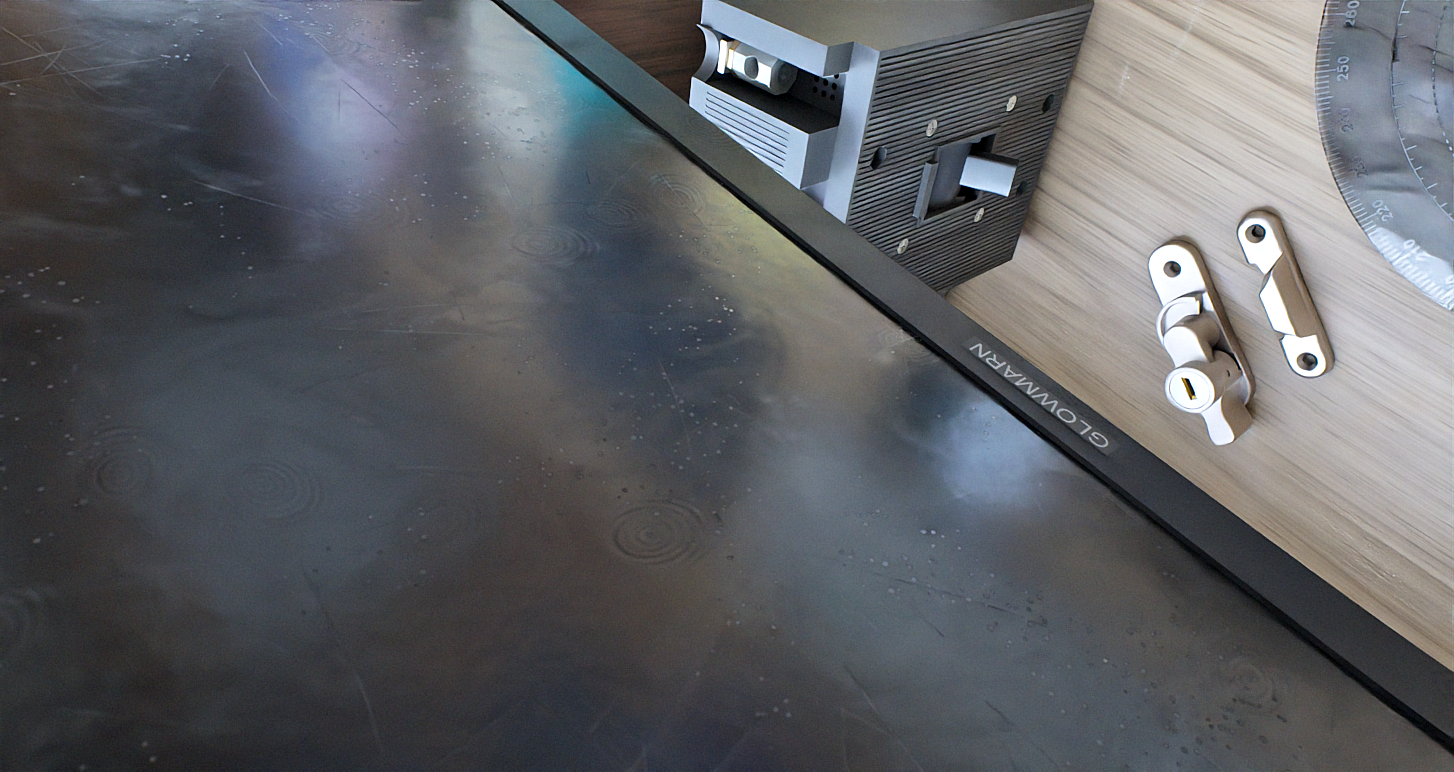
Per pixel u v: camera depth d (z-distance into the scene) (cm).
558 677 15.0
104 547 14.9
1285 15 34.6
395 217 22.1
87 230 19.6
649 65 49.7
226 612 14.6
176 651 14.0
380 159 23.5
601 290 21.8
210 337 18.3
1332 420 37.8
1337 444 38.0
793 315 22.7
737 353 21.3
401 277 20.7
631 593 16.3
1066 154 41.8
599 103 27.8
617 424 19.0
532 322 20.6
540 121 26.4
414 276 20.8
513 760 13.9
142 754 13.0
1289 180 36.1
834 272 24.4
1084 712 16.6
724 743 14.8
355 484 16.7
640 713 14.8
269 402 17.5
